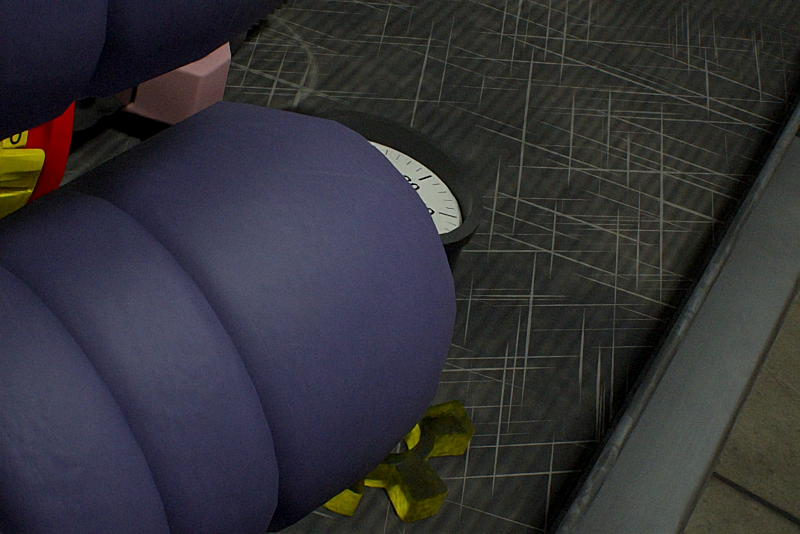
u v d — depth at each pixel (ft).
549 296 1.849
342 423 0.231
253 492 0.225
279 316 0.223
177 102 1.783
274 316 0.223
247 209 0.227
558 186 2.005
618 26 2.329
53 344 0.212
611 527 1.681
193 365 0.217
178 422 0.216
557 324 1.819
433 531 1.546
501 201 1.947
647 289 1.915
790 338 7.222
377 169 0.241
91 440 0.210
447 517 1.564
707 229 2.041
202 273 0.223
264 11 0.221
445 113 2.039
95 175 0.235
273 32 2.047
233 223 0.226
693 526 6.191
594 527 1.674
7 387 0.208
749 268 2.083
